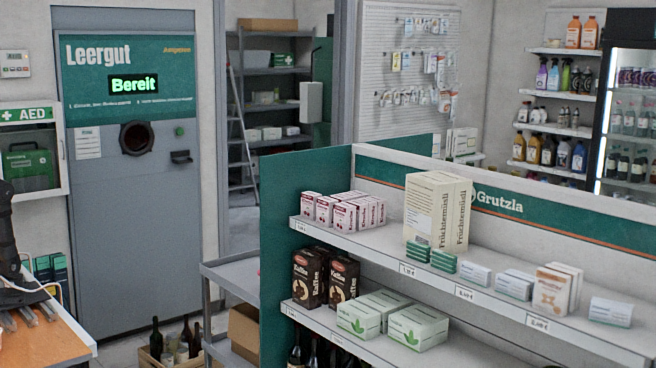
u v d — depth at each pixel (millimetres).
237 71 6679
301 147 7690
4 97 3026
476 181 1846
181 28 3558
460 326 1980
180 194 3736
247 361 2451
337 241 1935
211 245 3977
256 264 2554
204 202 3879
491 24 5381
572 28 4580
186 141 3691
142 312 3730
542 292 1442
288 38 7442
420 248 1723
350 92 4469
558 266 1463
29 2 3012
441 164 1947
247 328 2399
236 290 2277
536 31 5083
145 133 3592
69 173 3284
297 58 7497
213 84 3753
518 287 1497
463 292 1581
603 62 4040
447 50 4984
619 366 1593
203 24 3631
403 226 1862
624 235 1534
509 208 1776
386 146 2362
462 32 5152
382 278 2224
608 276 1581
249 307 2550
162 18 3473
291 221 2105
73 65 3186
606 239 1570
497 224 1816
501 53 5361
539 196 1694
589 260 1614
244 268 2510
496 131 5514
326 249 2150
